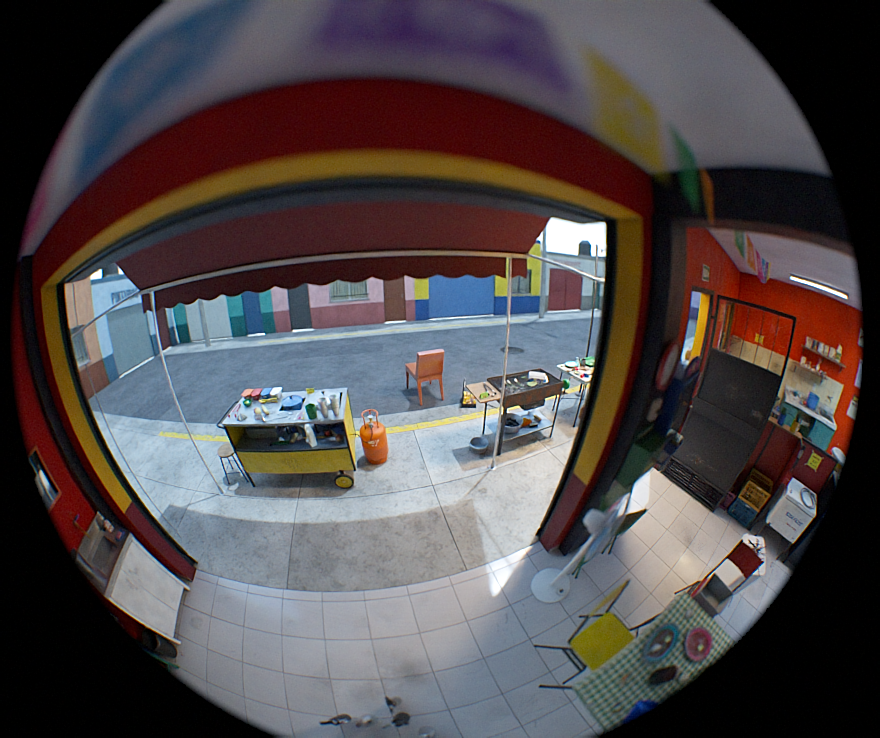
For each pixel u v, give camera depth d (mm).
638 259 825
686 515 1145
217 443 2446
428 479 2413
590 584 987
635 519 920
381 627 846
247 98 306
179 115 217
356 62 327
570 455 1331
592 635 430
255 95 312
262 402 2134
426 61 353
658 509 1405
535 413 3211
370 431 2513
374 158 496
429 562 1447
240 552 1128
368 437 2476
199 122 272
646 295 868
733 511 724
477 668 520
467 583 1241
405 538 1680
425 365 3827
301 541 1475
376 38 91
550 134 559
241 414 1837
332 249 1536
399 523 1839
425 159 524
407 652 661
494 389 2730
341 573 1258
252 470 1897
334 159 466
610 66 161
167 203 342
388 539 1657
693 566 595
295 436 2134
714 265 1244
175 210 409
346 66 334
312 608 880
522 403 2619
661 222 729
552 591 1023
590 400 1217
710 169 403
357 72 366
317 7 124
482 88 461
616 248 936
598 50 204
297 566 1215
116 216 221
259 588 876
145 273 958
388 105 433
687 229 927
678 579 588
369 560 1426
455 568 1385
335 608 934
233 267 1364
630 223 823
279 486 2056
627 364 944
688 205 583
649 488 1711
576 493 1228
